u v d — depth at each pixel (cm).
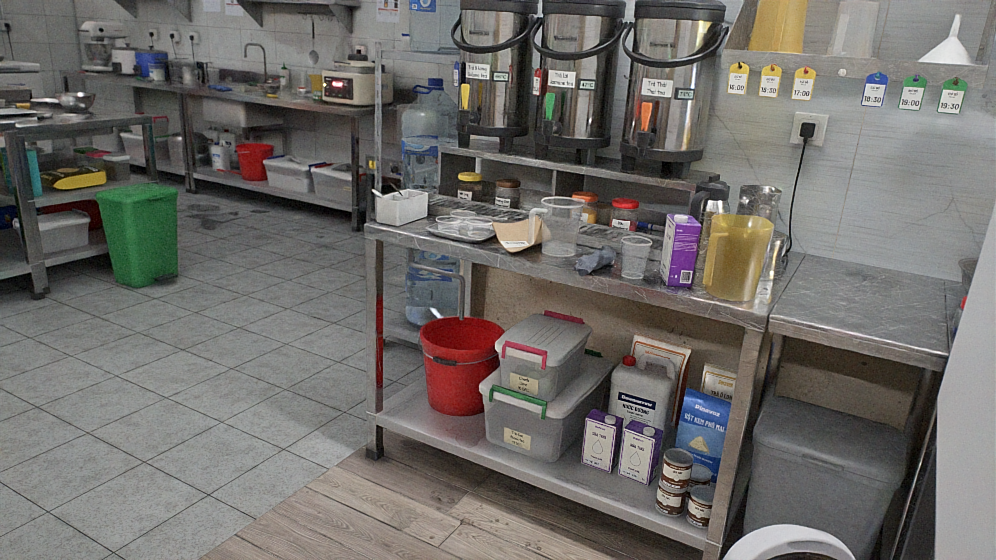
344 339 322.5
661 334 238.7
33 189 343.2
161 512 204.2
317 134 577.3
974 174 182.9
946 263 191.3
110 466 223.2
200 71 550.0
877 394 209.4
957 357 115.9
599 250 184.9
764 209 194.8
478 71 216.8
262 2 569.3
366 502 213.8
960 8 175.3
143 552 188.7
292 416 257.5
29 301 342.6
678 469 184.0
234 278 388.9
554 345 206.0
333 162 576.7
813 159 200.8
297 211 531.8
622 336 246.2
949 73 159.3
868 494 162.7
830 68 170.7
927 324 157.5
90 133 390.1
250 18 580.2
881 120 190.0
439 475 228.8
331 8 509.8
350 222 511.3
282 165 513.0
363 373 292.3
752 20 198.9
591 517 213.3
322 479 223.3
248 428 248.3
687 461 185.2
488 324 243.2
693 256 169.0
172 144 571.4
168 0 592.0
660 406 212.6
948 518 86.0
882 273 192.2
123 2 635.0
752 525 180.6
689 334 233.7
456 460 237.3
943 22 177.7
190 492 213.4
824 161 199.5
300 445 240.3
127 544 191.2
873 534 166.2
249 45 547.5
